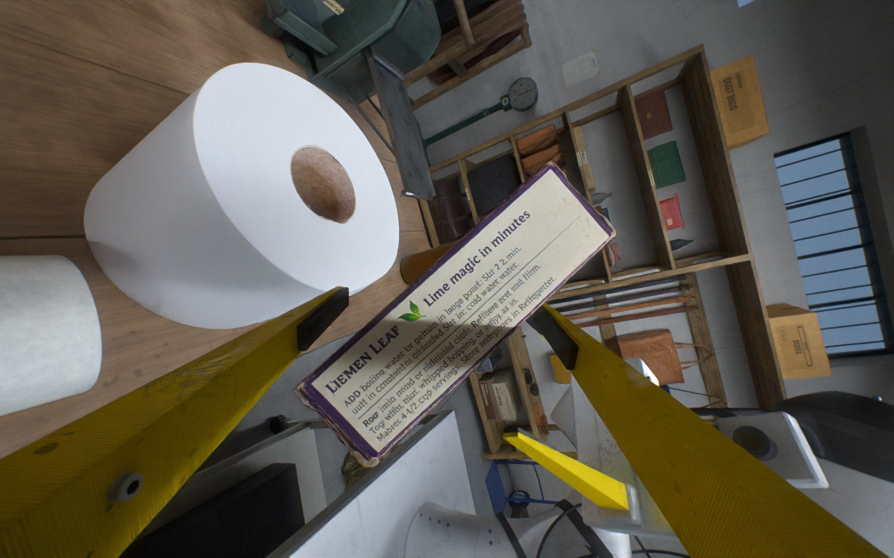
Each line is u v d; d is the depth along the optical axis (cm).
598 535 50.2
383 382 7.5
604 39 216.9
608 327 241.8
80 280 18.4
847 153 187.6
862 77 172.7
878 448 20.1
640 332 235.8
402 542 59.0
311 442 106.7
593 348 6.9
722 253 198.7
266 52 45.2
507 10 219.3
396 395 7.6
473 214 230.3
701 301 215.5
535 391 247.6
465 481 83.1
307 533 45.4
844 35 173.0
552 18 227.4
